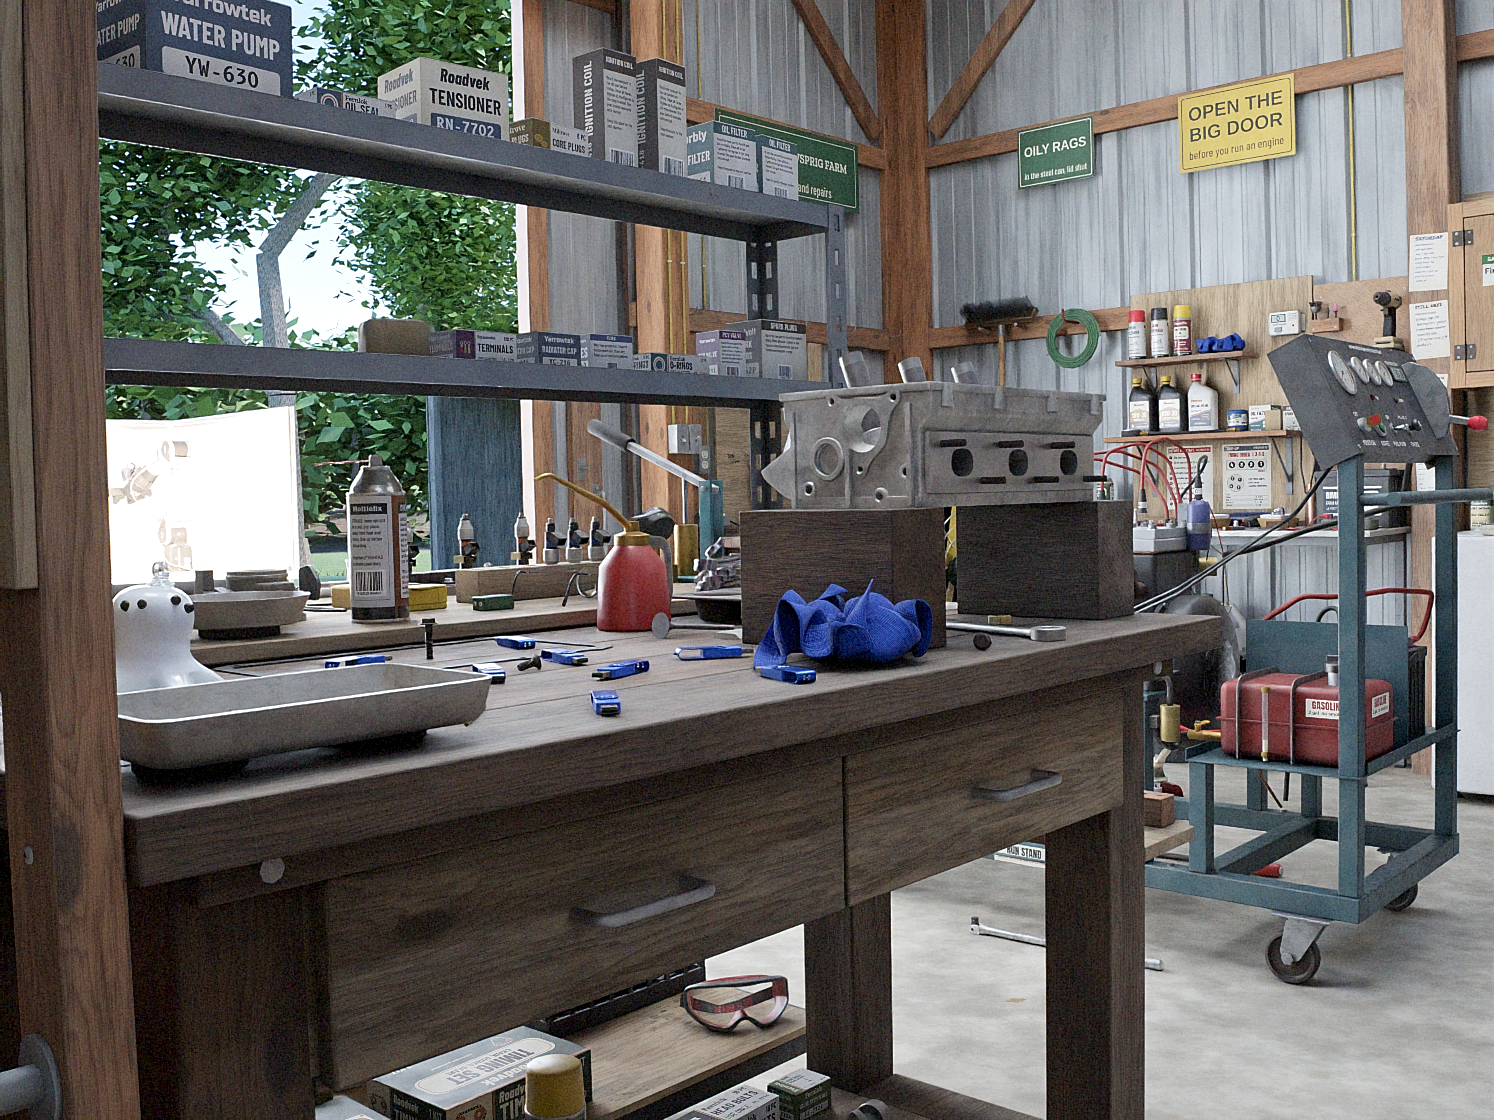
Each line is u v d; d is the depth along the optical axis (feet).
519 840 3.193
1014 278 19.753
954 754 4.463
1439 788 10.463
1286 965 9.267
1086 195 18.925
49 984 2.321
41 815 2.304
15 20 2.219
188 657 3.882
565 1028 6.819
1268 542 11.039
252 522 16.864
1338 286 16.531
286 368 4.749
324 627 5.162
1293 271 17.067
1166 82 18.074
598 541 6.724
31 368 2.254
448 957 3.051
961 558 5.832
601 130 6.094
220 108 4.559
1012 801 4.717
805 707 3.632
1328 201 16.734
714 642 4.963
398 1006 2.957
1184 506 11.073
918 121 20.572
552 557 6.513
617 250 17.293
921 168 20.575
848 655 4.059
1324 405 8.926
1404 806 14.192
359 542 5.274
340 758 2.866
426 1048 3.009
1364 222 16.459
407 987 2.974
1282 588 17.342
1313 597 10.200
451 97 5.388
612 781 3.146
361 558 5.274
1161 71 18.103
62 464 2.288
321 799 2.612
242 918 2.765
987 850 4.609
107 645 2.346
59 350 2.282
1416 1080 7.665
